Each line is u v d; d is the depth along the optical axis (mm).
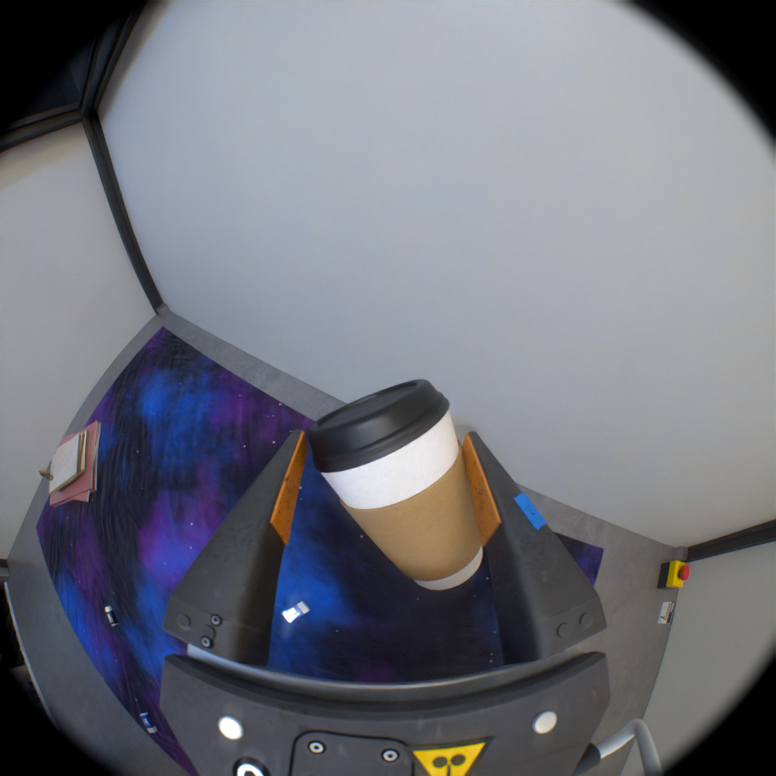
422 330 294
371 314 311
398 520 98
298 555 361
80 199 181
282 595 319
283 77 91
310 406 513
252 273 348
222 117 132
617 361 187
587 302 170
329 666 253
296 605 304
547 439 320
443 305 255
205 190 237
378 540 109
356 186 188
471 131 111
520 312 217
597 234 124
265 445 461
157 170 211
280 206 233
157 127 130
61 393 353
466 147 124
